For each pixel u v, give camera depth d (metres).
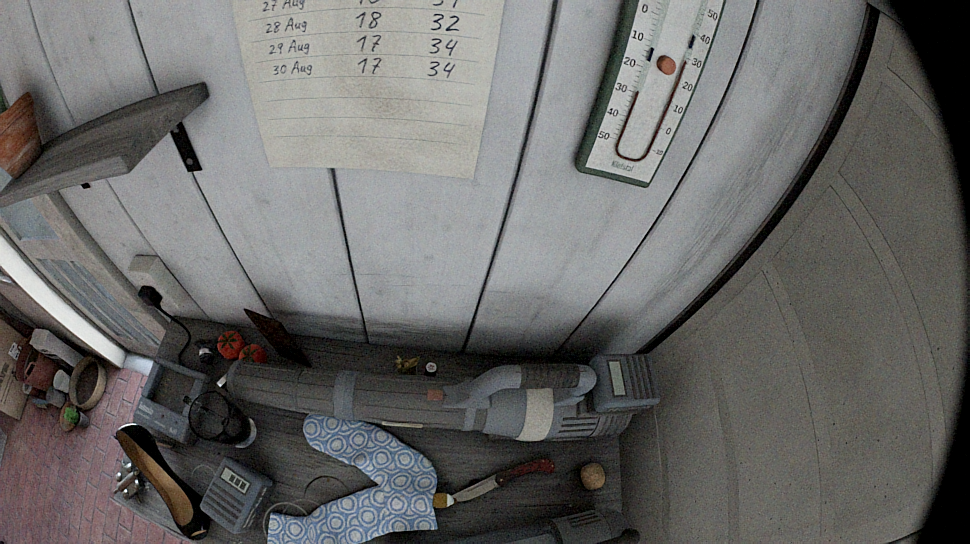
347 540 0.422
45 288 0.846
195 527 0.378
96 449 1.097
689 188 0.255
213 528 0.417
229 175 0.323
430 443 0.526
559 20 0.167
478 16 0.176
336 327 0.597
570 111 0.228
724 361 0.315
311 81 0.231
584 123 0.234
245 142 0.287
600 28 0.163
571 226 0.335
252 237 0.410
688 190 0.258
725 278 0.349
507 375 0.377
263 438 0.521
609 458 0.492
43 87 0.175
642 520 0.402
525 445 0.519
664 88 0.173
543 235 0.353
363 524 0.439
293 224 0.384
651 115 0.196
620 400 0.369
